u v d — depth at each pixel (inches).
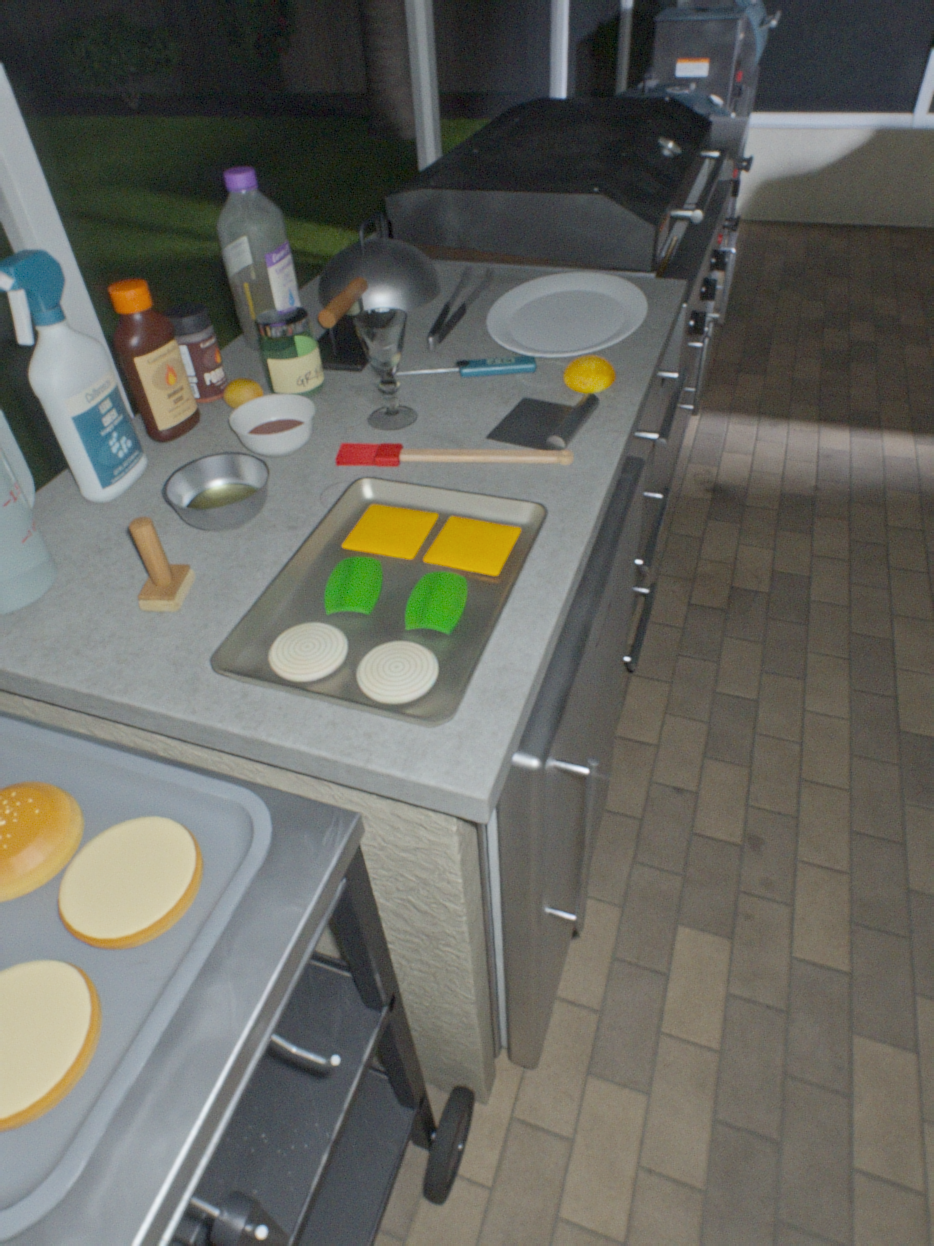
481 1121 48.67
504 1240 44.30
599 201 53.95
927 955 54.51
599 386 42.88
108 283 166.28
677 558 88.08
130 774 25.10
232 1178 28.34
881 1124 47.35
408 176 217.55
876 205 164.18
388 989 31.31
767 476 99.06
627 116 70.83
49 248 41.03
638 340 48.24
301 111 295.21
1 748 26.69
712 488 97.80
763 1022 51.94
